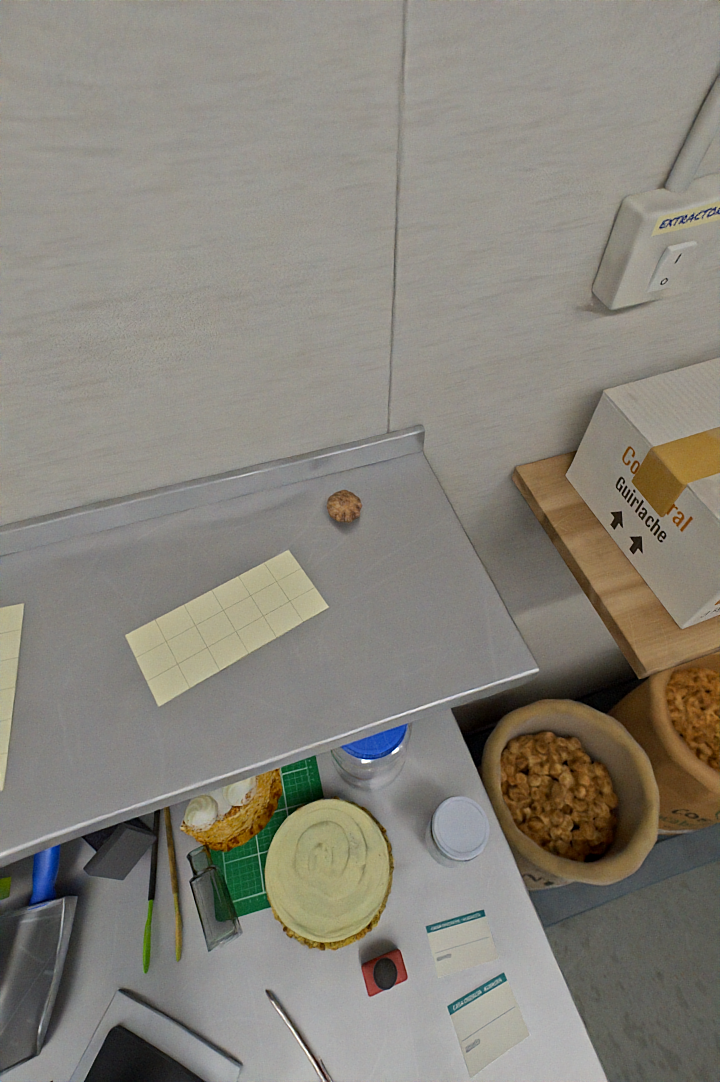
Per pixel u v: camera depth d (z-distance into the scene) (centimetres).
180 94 31.3
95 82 30.2
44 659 46.8
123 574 51.2
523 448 66.9
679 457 52.0
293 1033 75.3
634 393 56.8
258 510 55.1
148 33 29.5
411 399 54.6
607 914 157.9
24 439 44.8
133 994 78.3
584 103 38.4
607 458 59.5
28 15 28.6
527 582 98.7
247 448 52.9
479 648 47.1
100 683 45.6
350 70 32.8
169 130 32.3
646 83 39.1
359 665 46.3
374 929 81.3
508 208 42.3
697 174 45.5
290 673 46.0
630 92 39.1
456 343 50.9
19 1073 76.3
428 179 38.8
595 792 130.6
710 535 49.6
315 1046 75.3
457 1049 75.2
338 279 42.5
